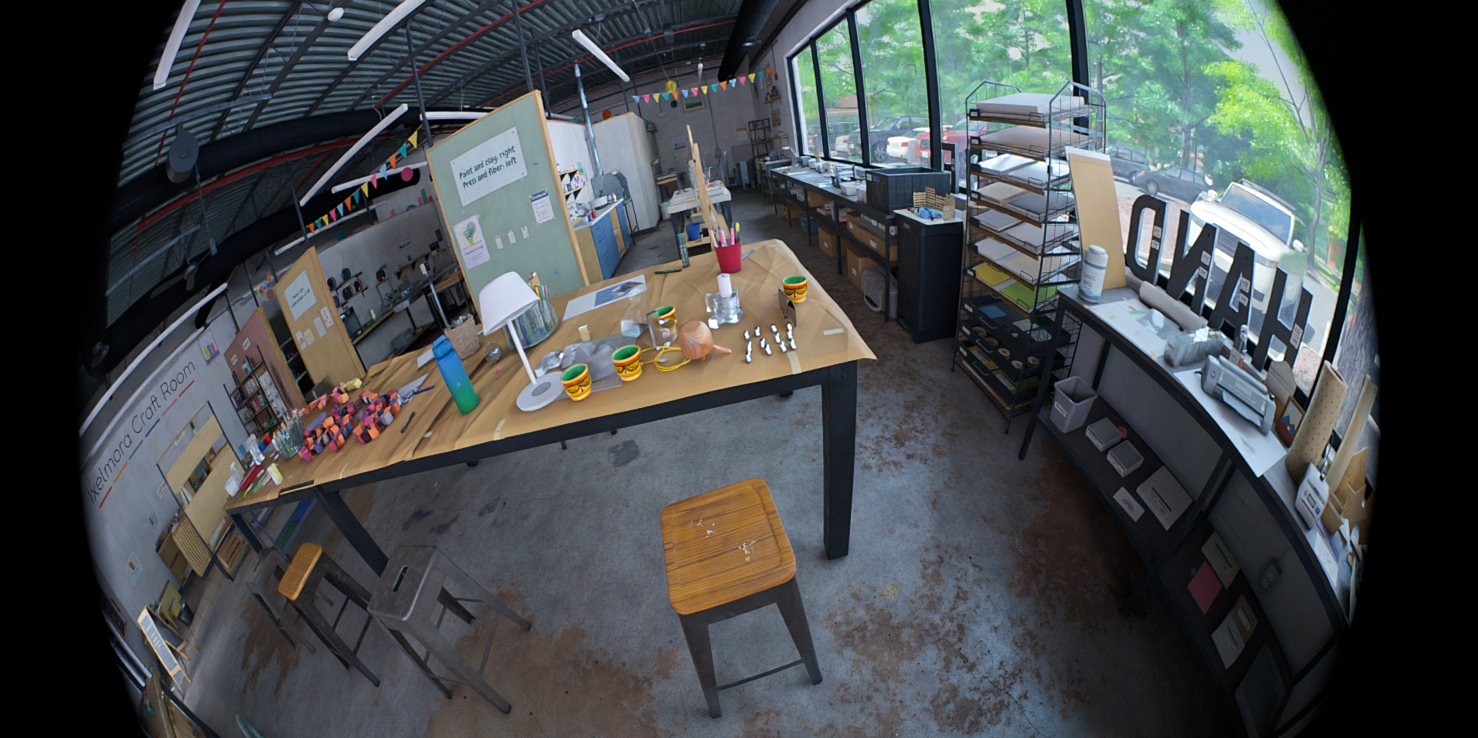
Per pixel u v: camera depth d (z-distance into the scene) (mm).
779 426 2261
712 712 1094
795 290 1269
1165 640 688
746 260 1799
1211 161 6212
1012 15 16563
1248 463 339
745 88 9729
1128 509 954
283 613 1102
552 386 1147
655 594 1556
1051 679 867
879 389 2341
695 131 10315
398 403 1405
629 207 7602
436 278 6219
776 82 6893
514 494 2210
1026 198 1387
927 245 2256
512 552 1842
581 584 1642
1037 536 1311
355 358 3992
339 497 1231
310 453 1251
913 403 2174
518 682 1268
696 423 2433
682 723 1118
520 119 2981
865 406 2244
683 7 5076
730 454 2157
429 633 943
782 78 6381
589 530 1897
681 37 6946
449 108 4131
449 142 2926
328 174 2559
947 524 1511
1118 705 653
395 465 1087
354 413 1535
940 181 2399
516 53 4612
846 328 1115
